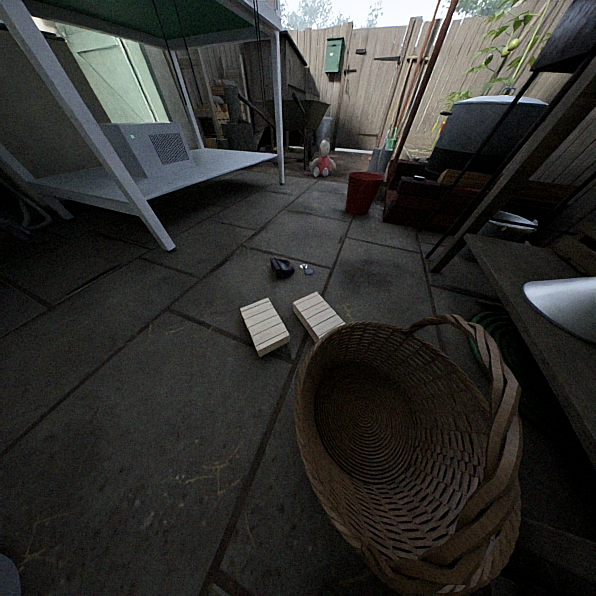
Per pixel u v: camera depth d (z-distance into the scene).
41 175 0.941
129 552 0.241
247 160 1.201
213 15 0.836
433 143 2.456
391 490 0.279
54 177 0.849
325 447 0.326
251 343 0.484
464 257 0.801
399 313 0.567
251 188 1.485
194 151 1.472
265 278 0.672
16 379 0.397
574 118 0.335
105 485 0.287
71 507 0.267
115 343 0.470
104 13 0.793
